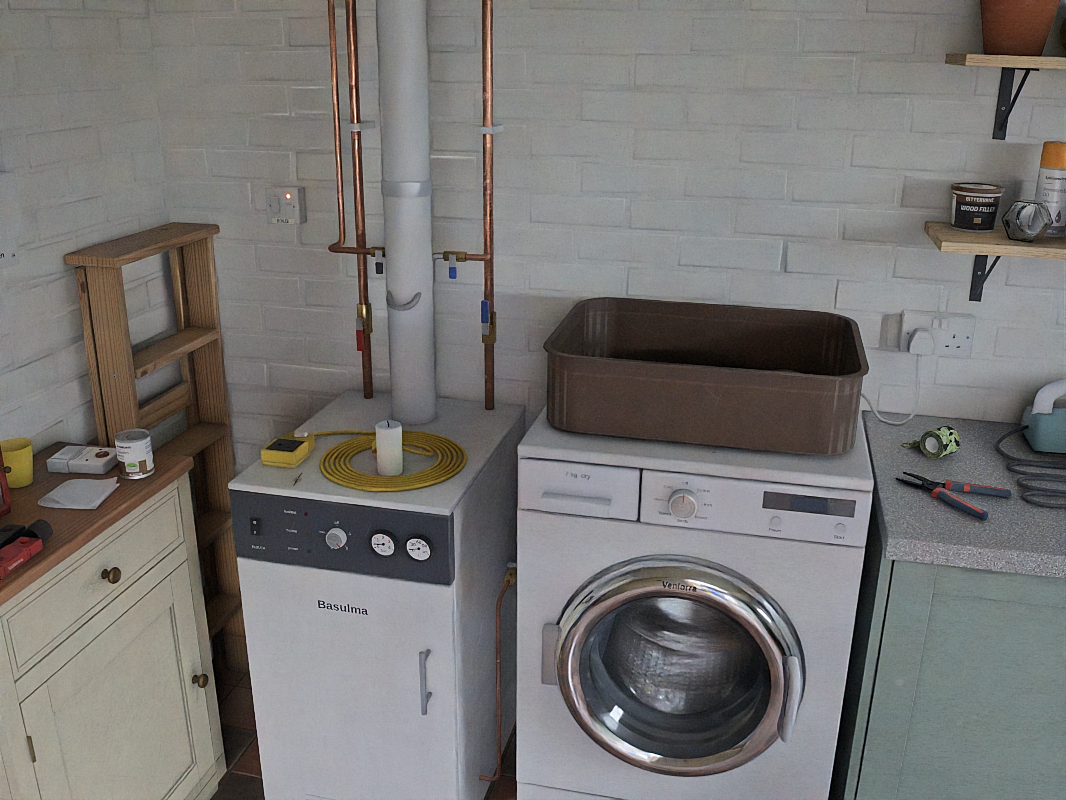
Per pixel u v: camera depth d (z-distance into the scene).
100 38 2.103
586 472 1.708
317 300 2.394
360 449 2.042
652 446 1.723
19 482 1.852
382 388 2.431
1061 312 2.009
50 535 1.658
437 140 2.197
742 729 1.777
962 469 1.863
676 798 1.894
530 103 2.124
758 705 1.756
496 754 2.337
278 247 2.373
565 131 2.126
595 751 1.901
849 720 1.865
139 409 2.267
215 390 2.465
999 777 1.748
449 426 2.187
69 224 2.065
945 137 1.956
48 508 1.779
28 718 1.605
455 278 2.148
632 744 1.829
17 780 1.588
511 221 2.221
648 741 1.835
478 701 2.125
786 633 1.691
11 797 1.605
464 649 1.978
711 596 1.680
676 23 2.004
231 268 2.422
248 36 2.220
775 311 2.031
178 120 2.325
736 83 2.015
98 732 1.807
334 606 1.930
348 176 2.272
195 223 2.357
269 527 1.905
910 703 1.732
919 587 1.658
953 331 2.035
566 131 2.126
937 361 2.103
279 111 2.262
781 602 1.707
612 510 1.720
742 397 1.666
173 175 2.374
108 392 2.107
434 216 2.256
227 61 2.251
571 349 1.986
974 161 1.957
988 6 1.731
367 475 1.918
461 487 1.888
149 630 1.947
